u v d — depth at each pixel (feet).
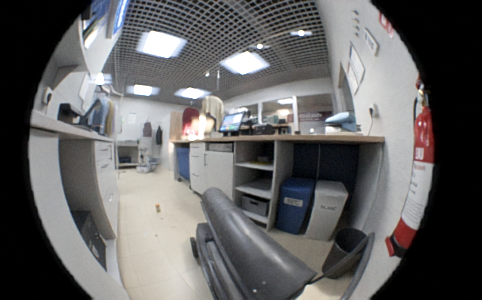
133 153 11.761
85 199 0.996
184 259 1.867
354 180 2.595
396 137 0.523
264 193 3.386
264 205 3.422
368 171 1.638
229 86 11.432
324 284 0.679
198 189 5.588
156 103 13.607
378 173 1.096
